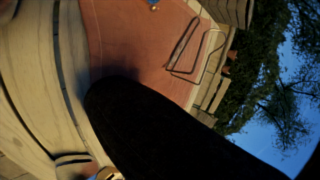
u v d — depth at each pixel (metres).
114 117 0.075
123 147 0.063
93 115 0.089
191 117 0.086
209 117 1.889
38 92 0.071
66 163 0.120
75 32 0.072
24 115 0.064
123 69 0.140
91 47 0.091
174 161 0.052
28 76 0.057
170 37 0.165
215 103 0.892
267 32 0.928
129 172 0.059
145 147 0.060
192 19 0.174
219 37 1.326
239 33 1.303
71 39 0.074
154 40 0.146
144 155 0.057
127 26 0.105
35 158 0.086
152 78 0.194
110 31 0.096
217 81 0.789
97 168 0.149
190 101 0.457
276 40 0.887
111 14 0.084
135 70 0.155
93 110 0.091
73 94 0.106
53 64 0.073
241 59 1.265
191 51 0.240
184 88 0.326
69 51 0.079
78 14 0.063
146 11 0.106
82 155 0.151
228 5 0.620
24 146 0.069
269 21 0.769
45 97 0.080
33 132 0.078
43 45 0.056
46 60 0.065
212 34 0.286
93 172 0.134
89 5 0.063
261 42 1.089
